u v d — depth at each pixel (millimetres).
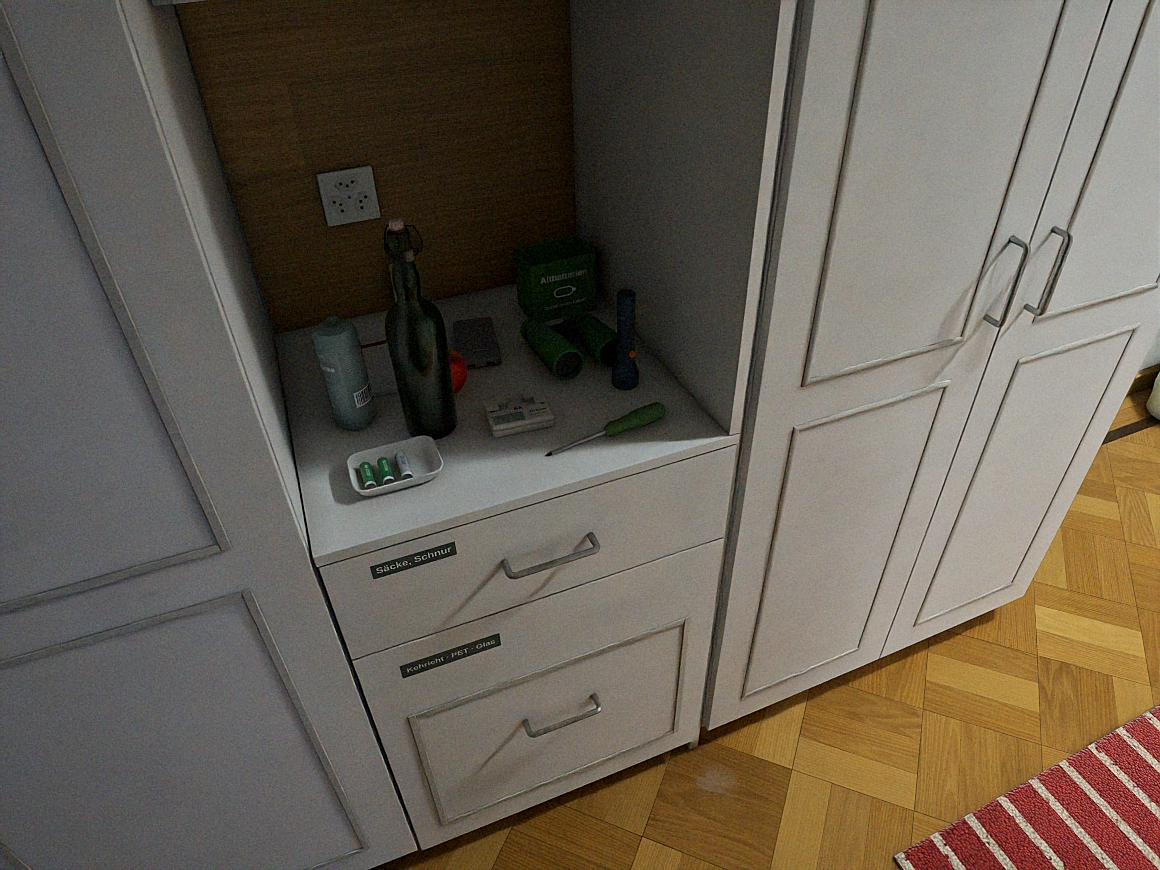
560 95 1274
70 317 649
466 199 1316
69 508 750
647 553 1153
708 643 1375
